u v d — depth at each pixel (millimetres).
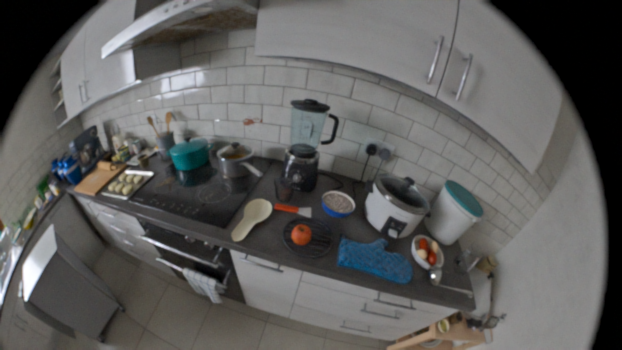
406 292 569
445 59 216
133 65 337
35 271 351
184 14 160
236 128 876
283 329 1310
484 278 767
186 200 712
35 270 353
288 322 1347
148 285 1343
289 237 656
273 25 273
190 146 785
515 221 687
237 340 1217
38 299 343
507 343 595
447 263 671
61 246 602
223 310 1337
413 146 710
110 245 1502
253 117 811
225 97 737
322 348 1248
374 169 875
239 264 797
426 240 662
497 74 143
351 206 718
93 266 1308
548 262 407
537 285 478
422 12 123
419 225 795
